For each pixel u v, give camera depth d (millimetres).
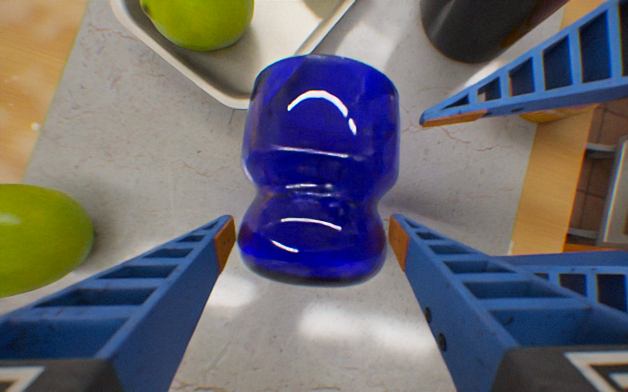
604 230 1071
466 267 92
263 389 206
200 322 204
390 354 216
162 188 207
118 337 57
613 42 103
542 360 53
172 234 206
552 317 69
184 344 83
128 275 87
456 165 229
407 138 226
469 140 231
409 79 228
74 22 208
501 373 57
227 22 172
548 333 71
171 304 75
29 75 203
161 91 210
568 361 53
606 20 104
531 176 236
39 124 202
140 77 209
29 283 154
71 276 198
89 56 206
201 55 211
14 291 153
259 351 207
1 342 62
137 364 61
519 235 232
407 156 225
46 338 66
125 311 65
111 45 208
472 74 234
